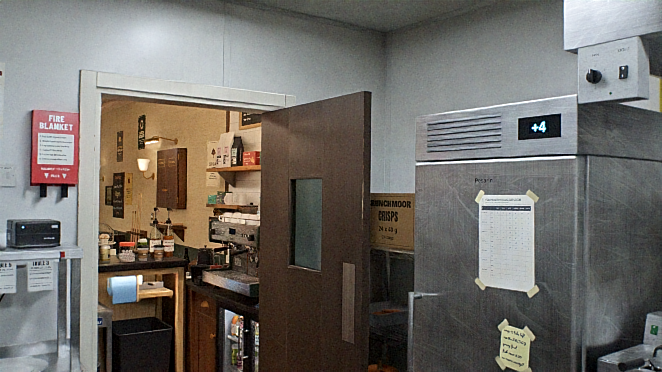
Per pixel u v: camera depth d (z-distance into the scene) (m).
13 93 2.200
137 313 4.473
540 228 1.700
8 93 2.189
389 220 2.721
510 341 1.776
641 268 1.839
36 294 2.246
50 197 2.279
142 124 6.994
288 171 2.727
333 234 2.418
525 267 1.737
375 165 3.287
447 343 1.991
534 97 2.514
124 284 4.000
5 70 2.183
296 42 2.972
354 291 2.293
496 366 1.819
